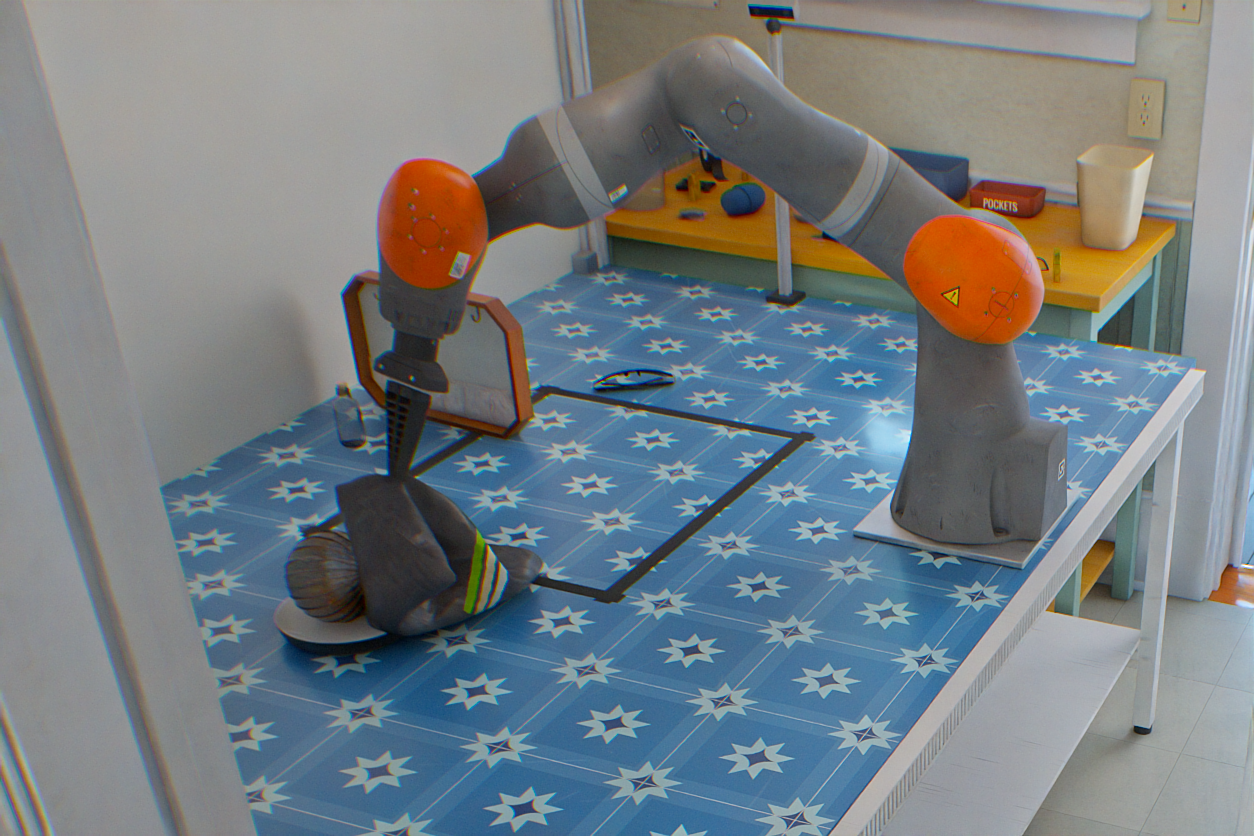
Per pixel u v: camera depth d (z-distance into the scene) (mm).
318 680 2098
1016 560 2419
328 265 2755
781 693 2116
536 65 3155
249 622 2209
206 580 2298
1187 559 4056
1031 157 3682
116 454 1375
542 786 1929
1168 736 3599
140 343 2430
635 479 2619
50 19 2178
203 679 1524
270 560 2353
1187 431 3886
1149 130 3540
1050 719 3203
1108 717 3652
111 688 1362
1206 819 3352
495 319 2599
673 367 3012
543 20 3145
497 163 2122
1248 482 4122
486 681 2112
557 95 3238
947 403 2384
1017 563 2416
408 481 2186
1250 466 4098
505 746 1994
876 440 2780
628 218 3485
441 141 2950
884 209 2185
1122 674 3805
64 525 1284
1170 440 3209
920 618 2290
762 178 2110
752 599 2315
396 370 2121
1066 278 3277
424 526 2131
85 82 2248
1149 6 3416
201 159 2460
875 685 2141
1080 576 3606
